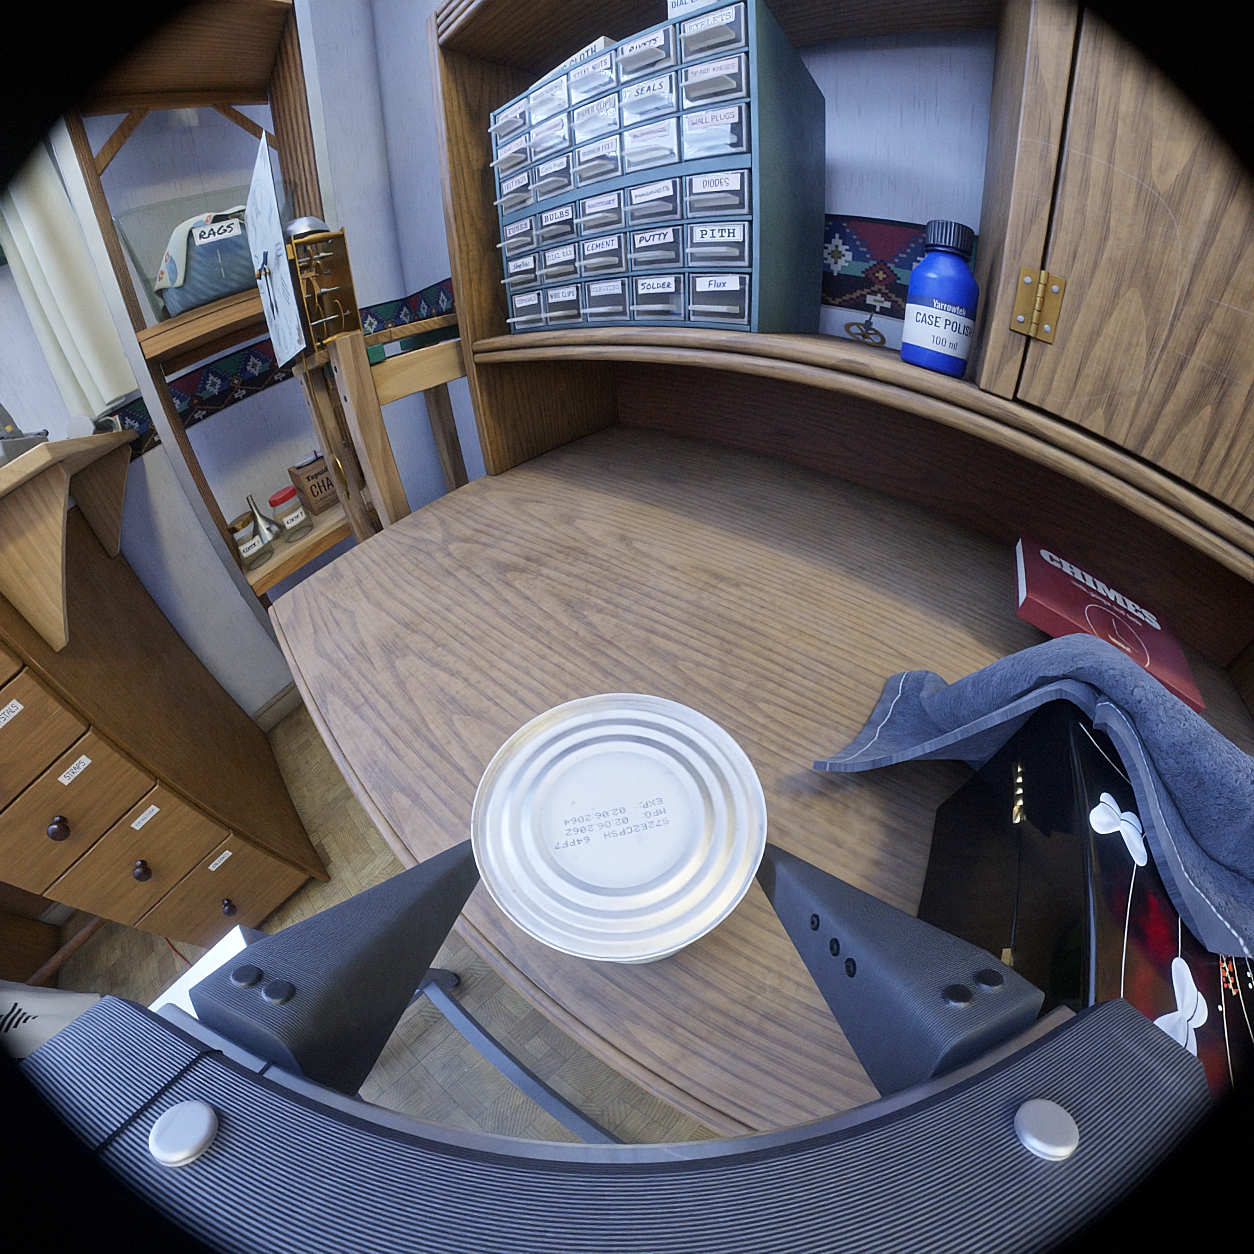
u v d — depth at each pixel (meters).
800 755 0.212
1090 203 0.057
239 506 0.729
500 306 0.396
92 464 0.329
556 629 0.295
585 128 0.194
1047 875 0.069
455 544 0.393
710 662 0.267
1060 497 0.295
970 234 0.120
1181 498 0.093
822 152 0.202
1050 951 0.051
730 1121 0.080
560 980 0.132
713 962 0.136
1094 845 0.057
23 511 0.136
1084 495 0.271
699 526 0.393
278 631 0.309
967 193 0.192
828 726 0.224
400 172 0.545
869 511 0.418
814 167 0.204
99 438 0.249
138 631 0.449
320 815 0.797
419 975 0.052
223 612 0.774
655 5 0.115
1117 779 0.068
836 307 0.379
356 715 0.239
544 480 0.494
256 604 0.571
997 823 0.110
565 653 0.278
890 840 0.167
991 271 0.137
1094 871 0.053
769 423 0.509
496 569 0.355
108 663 0.312
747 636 0.282
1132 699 0.065
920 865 0.153
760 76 0.110
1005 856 0.095
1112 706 0.073
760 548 0.362
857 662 0.258
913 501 0.438
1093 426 0.119
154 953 0.386
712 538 0.376
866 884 0.153
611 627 0.295
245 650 0.862
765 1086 0.090
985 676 0.139
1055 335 0.110
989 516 0.374
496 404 0.467
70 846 0.185
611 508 0.426
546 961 0.138
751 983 0.127
